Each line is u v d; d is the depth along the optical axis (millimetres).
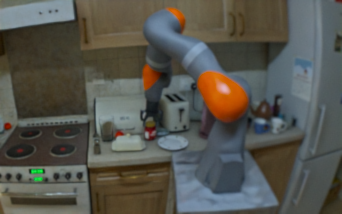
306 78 1098
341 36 866
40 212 1462
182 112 1449
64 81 1838
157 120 1424
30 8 1294
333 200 1281
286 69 1314
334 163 1092
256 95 1669
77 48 1759
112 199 1416
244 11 1237
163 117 1563
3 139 1728
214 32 1307
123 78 1782
